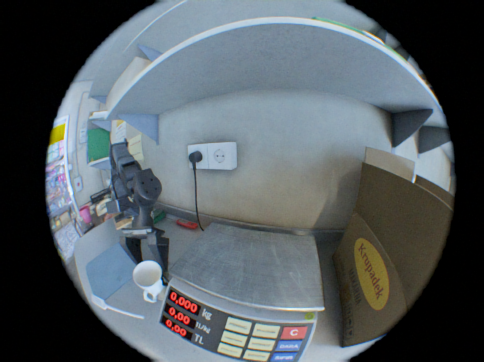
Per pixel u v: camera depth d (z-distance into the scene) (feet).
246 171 1.303
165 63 0.387
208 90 0.967
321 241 1.279
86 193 2.389
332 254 1.048
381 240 0.396
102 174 3.313
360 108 0.779
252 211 1.433
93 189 2.893
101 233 0.903
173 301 0.432
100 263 0.457
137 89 0.529
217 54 0.438
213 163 1.209
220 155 1.189
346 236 0.839
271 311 0.421
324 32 0.175
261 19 0.193
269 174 1.250
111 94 1.669
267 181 1.278
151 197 0.654
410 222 0.198
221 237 0.961
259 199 1.363
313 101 0.917
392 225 0.329
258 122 1.118
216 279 0.580
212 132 1.263
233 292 0.503
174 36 0.618
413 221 0.179
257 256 0.775
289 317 0.367
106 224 1.146
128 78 1.310
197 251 0.787
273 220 1.401
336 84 0.644
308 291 0.469
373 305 0.175
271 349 0.197
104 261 0.527
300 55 0.419
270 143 1.154
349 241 0.766
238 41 0.339
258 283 0.565
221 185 1.432
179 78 0.624
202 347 0.193
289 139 1.097
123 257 0.754
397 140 0.647
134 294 0.433
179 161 1.497
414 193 0.196
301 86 0.850
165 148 1.504
